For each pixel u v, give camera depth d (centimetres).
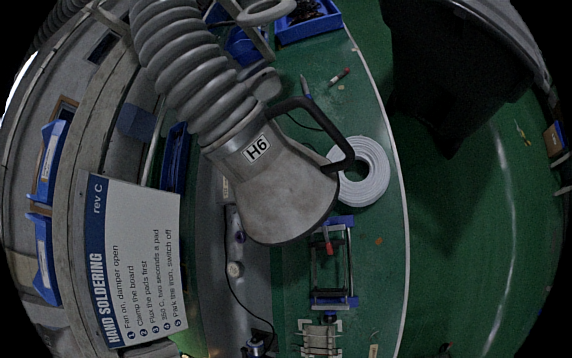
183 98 13.8
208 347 52.5
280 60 66.8
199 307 58.2
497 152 67.3
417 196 98.9
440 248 83.4
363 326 34.5
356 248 41.1
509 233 50.7
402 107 99.8
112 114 13.5
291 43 67.0
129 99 202.4
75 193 8.8
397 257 36.0
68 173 8.3
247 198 20.5
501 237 55.6
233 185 21.1
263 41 58.0
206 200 66.6
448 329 59.1
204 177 69.8
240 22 35.4
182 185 73.8
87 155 10.7
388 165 37.1
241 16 35.6
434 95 68.5
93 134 11.3
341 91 51.7
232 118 15.8
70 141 8.4
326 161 24.9
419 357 61.4
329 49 57.5
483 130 76.2
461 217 79.8
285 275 47.3
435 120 87.1
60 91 74.4
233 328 50.0
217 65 13.6
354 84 50.3
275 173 19.2
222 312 53.3
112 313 9.0
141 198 16.7
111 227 12.5
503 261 48.5
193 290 61.2
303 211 20.1
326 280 42.3
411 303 82.7
